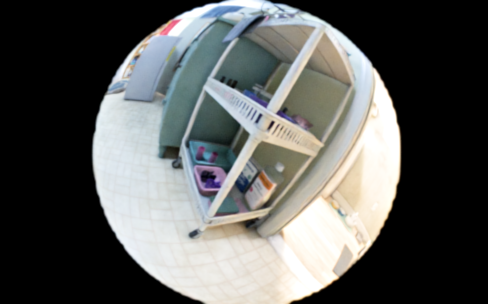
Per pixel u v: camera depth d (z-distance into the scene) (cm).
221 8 78.9
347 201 130.8
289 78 19.8
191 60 43.4
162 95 153.9
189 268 28.3
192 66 45.7
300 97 53.0
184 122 61.1
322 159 42.4
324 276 35.6
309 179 45.3
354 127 33.7
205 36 37.5
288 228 70.4
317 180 43.2
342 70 26.6
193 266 30.1
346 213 126.2
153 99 127.1
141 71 81.1
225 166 61.9
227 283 28.6
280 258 48.5
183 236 39.5
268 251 50.7
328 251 60.1
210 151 71.7
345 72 26.1
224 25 36.2
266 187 46.4
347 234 86.9
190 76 48.4
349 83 30.6
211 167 55.3
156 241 30.2
